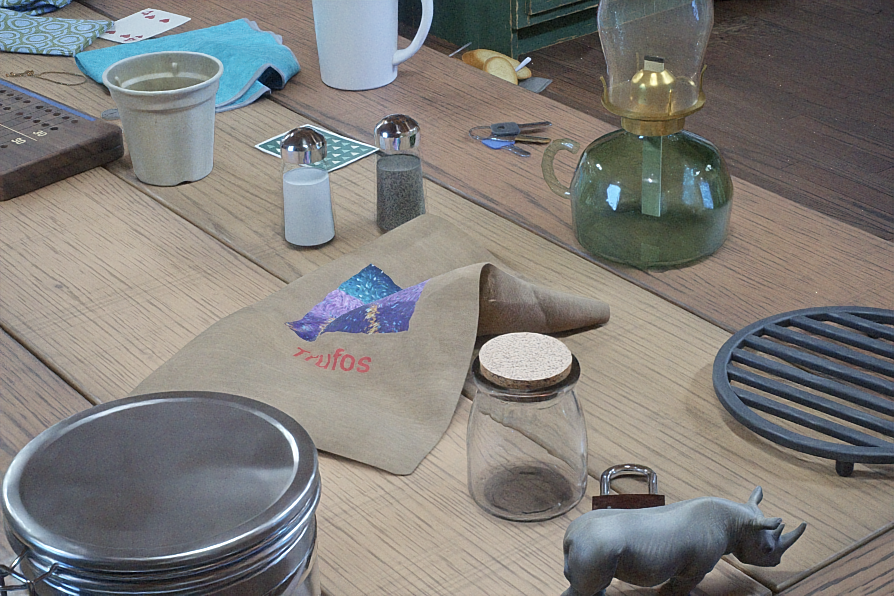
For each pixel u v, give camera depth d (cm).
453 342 112.6
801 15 402.3
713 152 336.3
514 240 132.4
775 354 113.6
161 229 135.9
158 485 72.0
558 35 390.1
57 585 69.8
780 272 126.5
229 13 179.8
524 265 128.8
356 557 98.2
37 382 116.2
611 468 104.1
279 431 75.3
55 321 123.4
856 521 99.8
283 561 71.1
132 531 69.2
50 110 151.8
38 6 181.9
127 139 142.5
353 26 156.6
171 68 146.0
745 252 129.4
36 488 72.1
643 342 118.4
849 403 110.8
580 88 367.2
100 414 77.0
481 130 151.0
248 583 69.9
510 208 137.2
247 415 76.6
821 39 388.2
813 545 98.0
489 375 97.6
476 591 95.2
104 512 70.5
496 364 97.9
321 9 157.1
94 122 148.9
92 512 70.5
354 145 148.9
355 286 124.2
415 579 96.3
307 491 71.3
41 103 153.0
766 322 116.4
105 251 132.8
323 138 129.4
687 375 114.4
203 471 72.8
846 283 124.7
